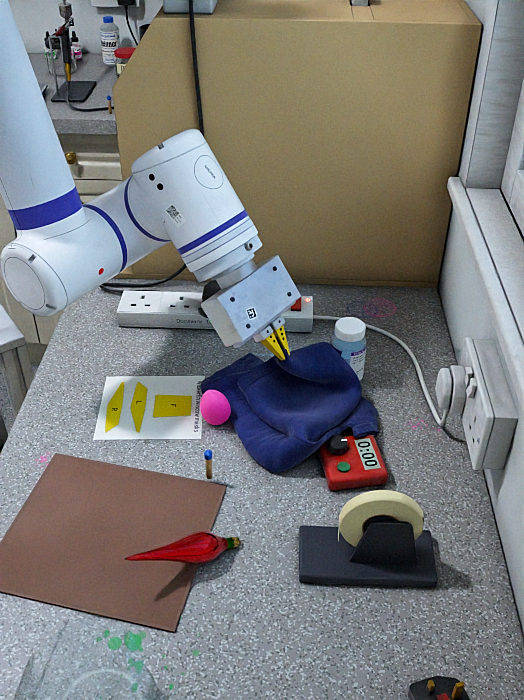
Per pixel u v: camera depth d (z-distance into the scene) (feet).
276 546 2.780
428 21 3.319
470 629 2.507
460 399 2.975
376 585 2.646
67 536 2.797
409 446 3.192
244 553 2.754
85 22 7.428
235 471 3.076
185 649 2.449
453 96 3.495
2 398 7.891
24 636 2.479
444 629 2.508
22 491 2.983
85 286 2.997
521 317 2.745
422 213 3.880
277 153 3.717
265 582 2.655
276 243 4.034
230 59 3.442
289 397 3.326
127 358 3.658
